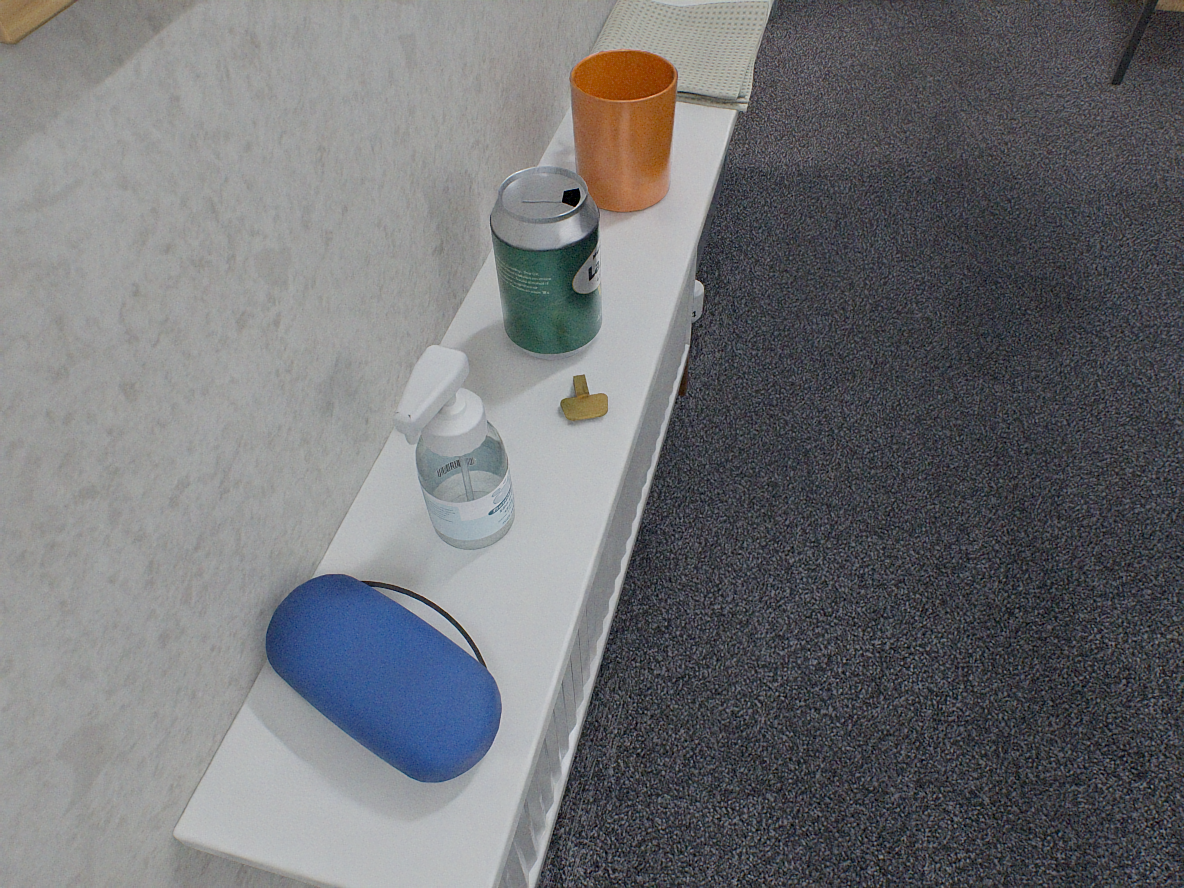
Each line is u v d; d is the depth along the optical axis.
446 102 0.544
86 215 0.289
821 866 1.153
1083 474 1.555
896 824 1.186
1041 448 1.594
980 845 1.164
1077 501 1.520
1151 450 1.584
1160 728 1.259
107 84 0.287
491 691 0.404
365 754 0.420
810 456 1.596
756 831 1.186
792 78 2.478
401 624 0.420
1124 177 2.129
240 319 0.380
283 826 0.400
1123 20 2.651
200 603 0.390
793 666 1.337
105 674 0.338
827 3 2.777
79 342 0.296
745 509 1.525
